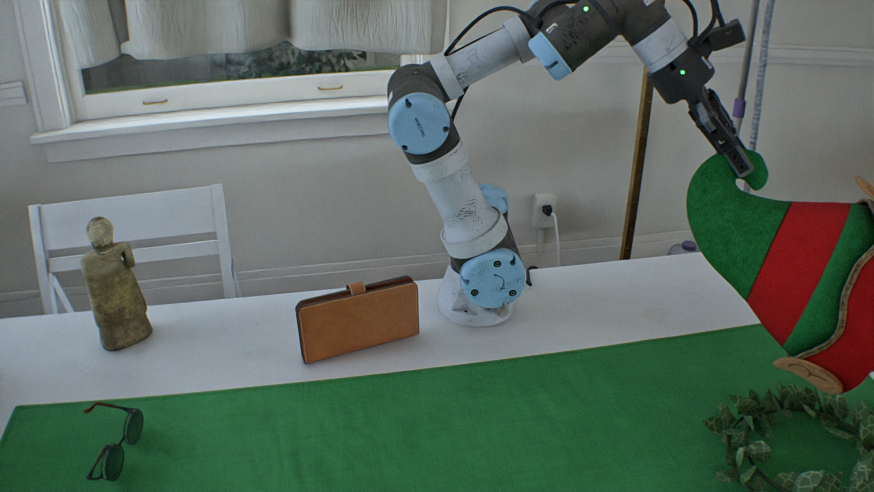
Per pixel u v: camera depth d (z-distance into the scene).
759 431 0.859
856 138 2.461
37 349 1.045
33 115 1.884
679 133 2.311
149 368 1.013
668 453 0.861
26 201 2.005
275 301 1.177
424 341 1.080
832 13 2.184
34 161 1.951
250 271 2.264
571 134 2.241
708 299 1.177
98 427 0.896
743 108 1.889
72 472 0.821
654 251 2.519
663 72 0.797
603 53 2.102
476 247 0.923
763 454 0.789
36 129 1.906
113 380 0.986
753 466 0.787
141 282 2.207
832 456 0.837
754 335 1.080
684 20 2.113
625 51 2.111
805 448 0.854
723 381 0.983
